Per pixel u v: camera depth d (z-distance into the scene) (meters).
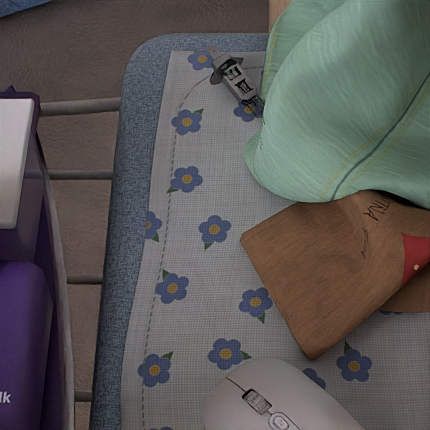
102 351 0.555
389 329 0.553
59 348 0.552
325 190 0.539
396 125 0.567
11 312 0.523
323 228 0.559
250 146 0.604
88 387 1.518
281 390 0.515
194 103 0.625
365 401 0.535
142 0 1.865
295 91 0.537
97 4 1.864
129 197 0.597
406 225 0.524
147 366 0.547
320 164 0.539
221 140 0.612
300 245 0.558
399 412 0.531
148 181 0.602
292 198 0.564
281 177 0.554
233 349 0.550
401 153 0.557
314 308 0.542
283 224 0.571
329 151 0.539
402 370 0.542
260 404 0.511
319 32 0.520
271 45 0.640
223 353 0.549
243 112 0.621
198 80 0.634
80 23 1.844
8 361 0.512
